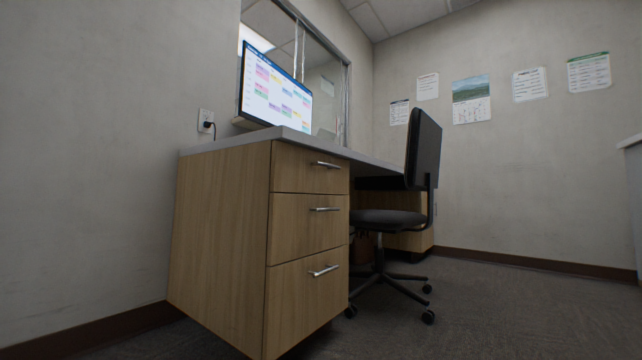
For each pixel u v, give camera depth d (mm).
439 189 2276
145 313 910
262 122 1023
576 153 1747
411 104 2521
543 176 1842
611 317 1093
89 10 823
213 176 834
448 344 864
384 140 2664
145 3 960
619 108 1643
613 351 843
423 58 2493
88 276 791
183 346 822
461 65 2268
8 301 660
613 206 1616
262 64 1034
